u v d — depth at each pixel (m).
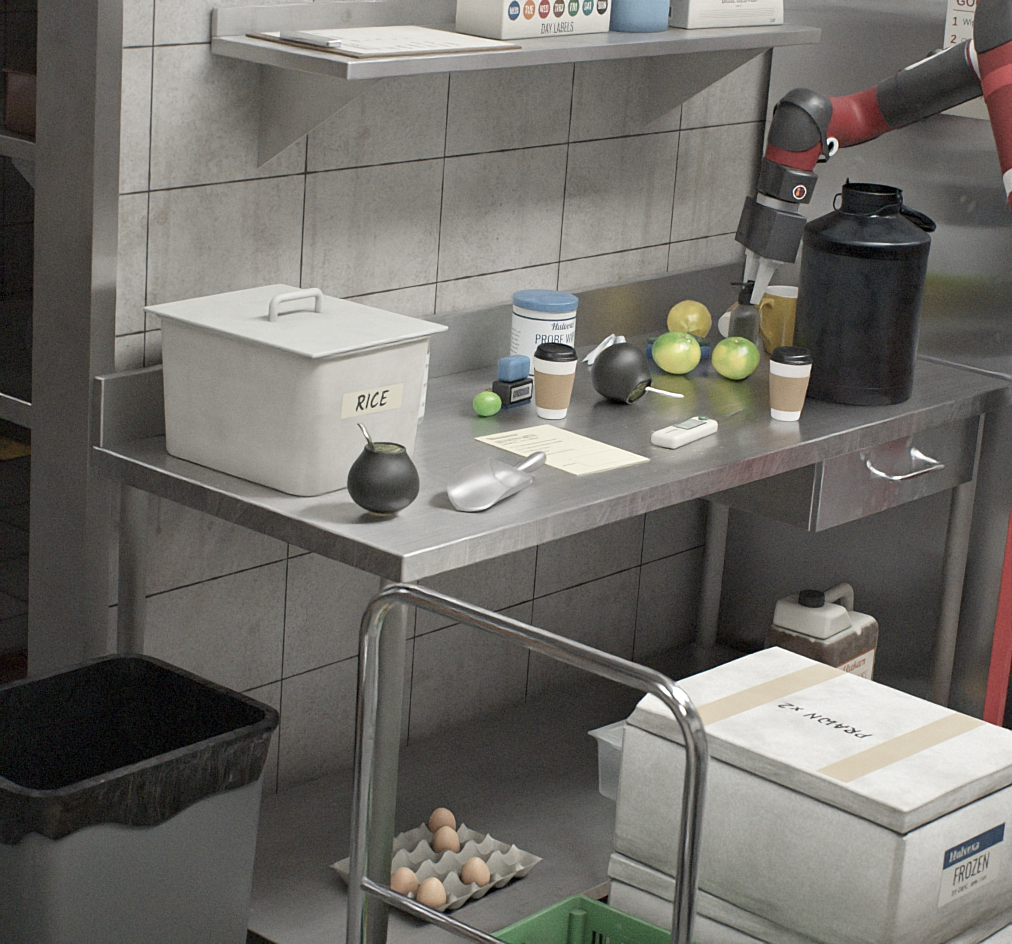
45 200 3.445
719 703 3.352
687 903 2.672
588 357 4.130
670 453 3.645
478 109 3.927
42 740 3.372
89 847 3.082
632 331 4.333
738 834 3.244
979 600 4.352
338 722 4.029
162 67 3.417
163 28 3.401
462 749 4.129
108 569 3.564
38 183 3.449
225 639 3.783
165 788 3.149
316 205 3.706
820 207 4.426
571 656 2.709
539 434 3.685
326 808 3.869
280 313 3.426
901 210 4.038
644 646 4.637
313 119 3.500
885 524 4.453
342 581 3.954
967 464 4.187
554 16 3.725
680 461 3.608
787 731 3.275
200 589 3.717
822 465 3.846
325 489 3.330
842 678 3.477
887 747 3.245
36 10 6.973
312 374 3.254
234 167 3.563
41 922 3.069
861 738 3.270
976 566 4.344
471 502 3.337
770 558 4.633
